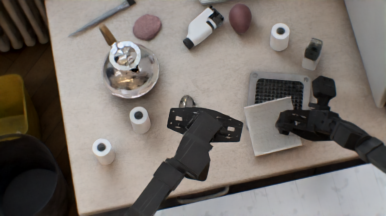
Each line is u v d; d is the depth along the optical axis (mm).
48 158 2731
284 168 2016
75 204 2841
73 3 2203
